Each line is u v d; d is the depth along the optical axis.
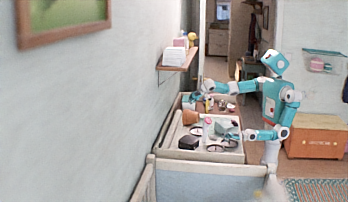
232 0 6.186
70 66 0.618
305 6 2.938
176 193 1.462
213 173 1.375
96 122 0.789
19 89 0.441
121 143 1.024
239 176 1.364
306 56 3.137
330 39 3.007
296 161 3.082
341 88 3.178
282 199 0.304
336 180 2.643
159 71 1.595
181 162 1.387
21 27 0.405
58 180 0.585
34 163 0.493
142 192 1.210
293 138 3.040
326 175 2.761
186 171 1.396
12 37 0.408
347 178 2.658
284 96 1.578
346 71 3.094
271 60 1.558
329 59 3.091
